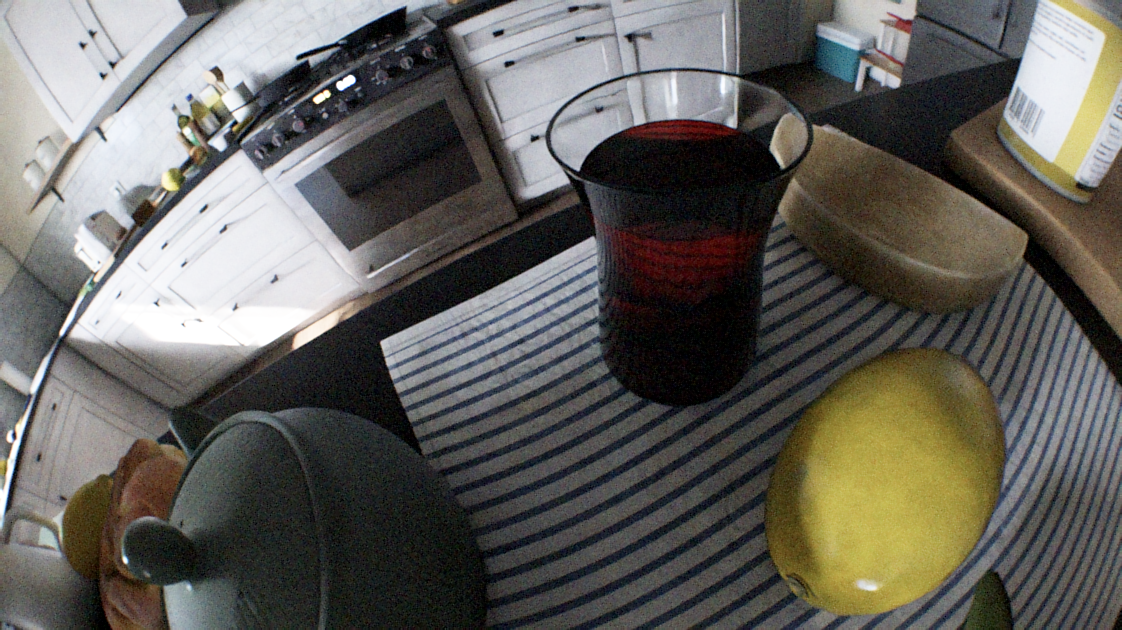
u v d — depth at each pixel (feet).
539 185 5.052
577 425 0.430
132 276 3.105
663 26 3.878
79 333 2.943
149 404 4.363
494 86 3.840
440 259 5.435
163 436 0.610
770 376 0.403
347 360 0.583
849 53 5.645
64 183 2.678
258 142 3.028
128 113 2.896
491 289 0.584
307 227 3.978
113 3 1.407
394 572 0.204
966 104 0.615
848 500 0.176
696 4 3.714
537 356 0.497
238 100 3.524
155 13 1.867
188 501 0.201
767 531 0.236
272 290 4.446
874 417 0.195
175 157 3.824
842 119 0.656
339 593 0.170
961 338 0.341
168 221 3.025
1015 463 0.231
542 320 0.527
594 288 0.537
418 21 3.872
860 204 0.397
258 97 2.837
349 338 0.612
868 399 0.210
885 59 5.079
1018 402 0.264
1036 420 0.239
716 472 0.360
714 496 0.346
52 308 3.339
